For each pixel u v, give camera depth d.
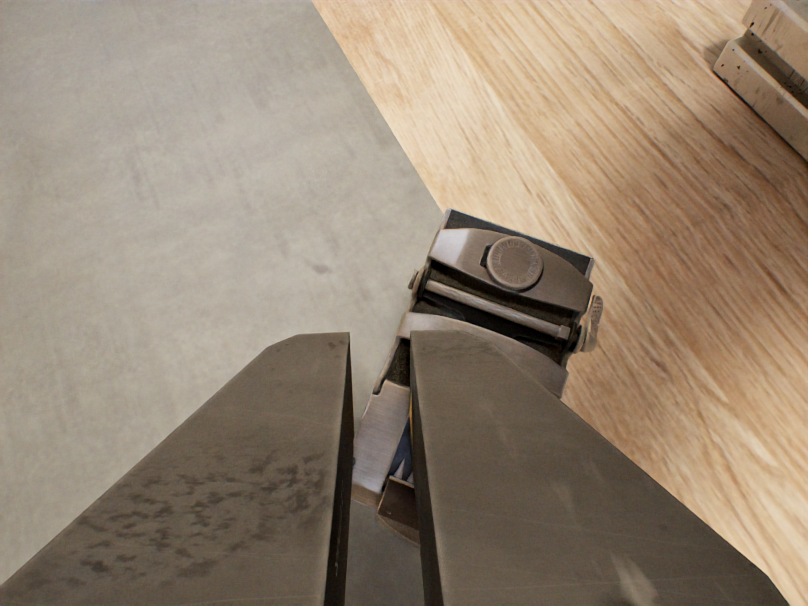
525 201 0.228
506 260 0.128
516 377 0.094
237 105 0.253
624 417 0.189
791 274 0.210
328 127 0.245
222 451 0.077
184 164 0.239
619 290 0.210
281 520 0.066
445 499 0.068
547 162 0.236
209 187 0.234
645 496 0.069
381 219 0.224
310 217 0.226
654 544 0.063
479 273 0.130
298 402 0.088
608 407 0.191
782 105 0.229
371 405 0.118
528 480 0.072
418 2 0.280
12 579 0.059
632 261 0.215
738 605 0.056
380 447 0.115
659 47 0.262
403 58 0.264
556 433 0.081
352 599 0.167
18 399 0.197
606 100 0.249
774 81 0.229
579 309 0.130
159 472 0.073
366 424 0.117
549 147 0.239
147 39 0.272
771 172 0.230
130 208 0.230
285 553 0.061
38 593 0.057
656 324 0.203
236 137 0.245
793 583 0.167
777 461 0.182
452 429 0.081
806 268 0.211
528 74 0.257
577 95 0.251
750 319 0.203
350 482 0.103
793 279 0.209
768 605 0.056
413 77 0.259
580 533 0.064
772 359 0.196
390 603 0.166
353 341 0.202
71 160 0.242
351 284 0.212
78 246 0.223
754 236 0.217
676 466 0.182
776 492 0.178
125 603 0.056
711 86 0.251
